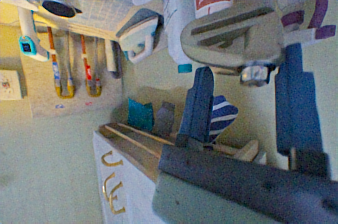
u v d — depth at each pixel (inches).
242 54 3.51
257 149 14.33
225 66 3.96
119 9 18.96
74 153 28.11
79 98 27.68
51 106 24.80
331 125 11.10
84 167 29.51
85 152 29.48
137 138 27.51
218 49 3.97
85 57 26.99
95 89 29.61
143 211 12.90
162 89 27.90
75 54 26.82
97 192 31.63
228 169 2.79
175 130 26.32
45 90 24.13
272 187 2.27
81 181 29.27
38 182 24.60
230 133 17.83
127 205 16.47
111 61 29.84
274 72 13.53
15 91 21.16
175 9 13.45
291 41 9.10
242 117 16.41
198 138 4.37
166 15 15.90
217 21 4.25
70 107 26.74
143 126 25.08
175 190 3.32
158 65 27.95
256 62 3.27
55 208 26.48
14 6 17.17
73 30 24.12
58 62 25.12
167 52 25.35
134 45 24.98
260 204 2.29
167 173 3.76
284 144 2.68
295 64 3.09
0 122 21.22
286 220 2.04
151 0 17.57
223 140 18.73
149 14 20.38
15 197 22.76
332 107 10.95
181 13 13.29
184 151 3.61
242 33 3.92
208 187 2.90
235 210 2.46
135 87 36.81
